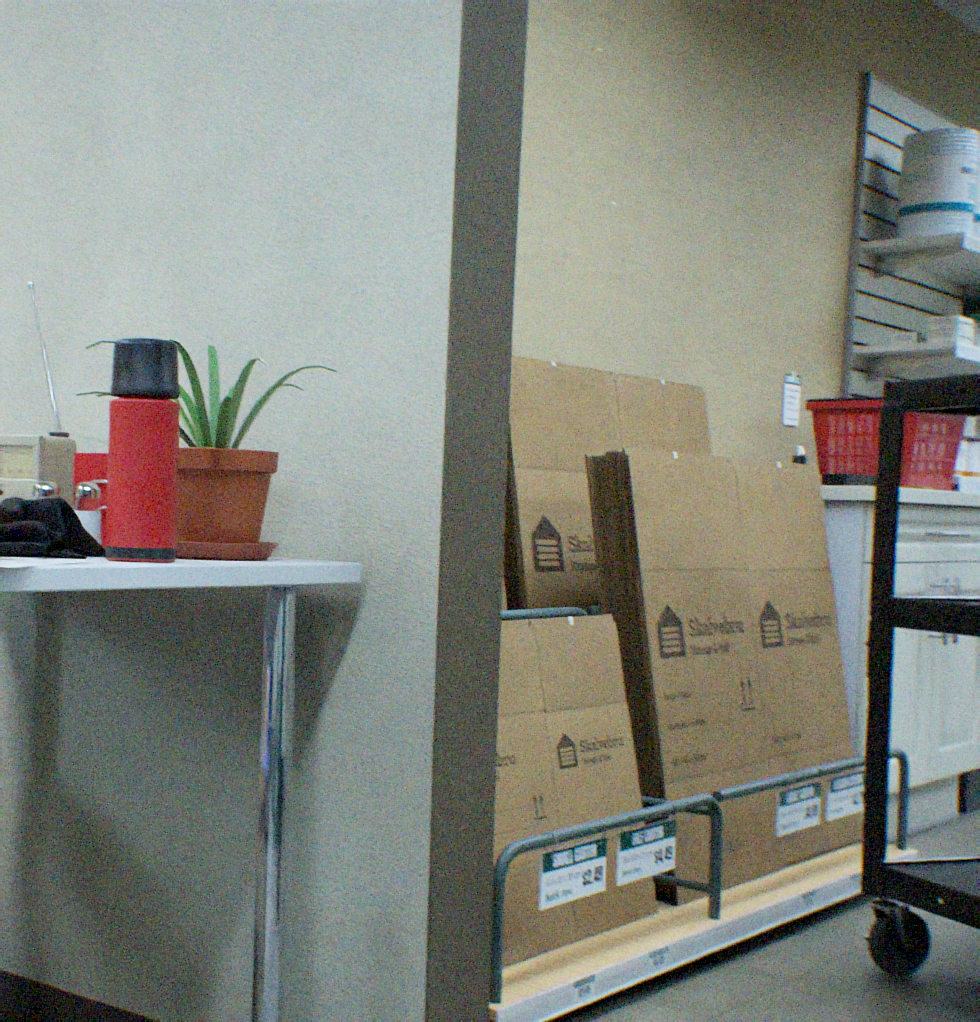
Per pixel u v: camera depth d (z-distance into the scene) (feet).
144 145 7.049
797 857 11.080
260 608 6.624
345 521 6.319
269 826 6.131
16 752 7.674
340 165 6.320
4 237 7.689
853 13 15.109
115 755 7.215
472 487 6.136
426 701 6.067
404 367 6.120
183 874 6.936
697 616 10.380
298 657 6.489
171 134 6.938
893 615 9.171
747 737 10.722
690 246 12.996
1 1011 7.738
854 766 10.976
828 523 12.434
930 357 15.398
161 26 6.969
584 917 8.927
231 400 5.969
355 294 6.276
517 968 8.283
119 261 7.164
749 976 9.235
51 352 7.477
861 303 15.565
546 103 11.238
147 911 7.086
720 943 9.412
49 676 7.511
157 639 7.030
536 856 8.666
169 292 6.958
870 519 12.232
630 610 9.959
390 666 6.178
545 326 11.399
